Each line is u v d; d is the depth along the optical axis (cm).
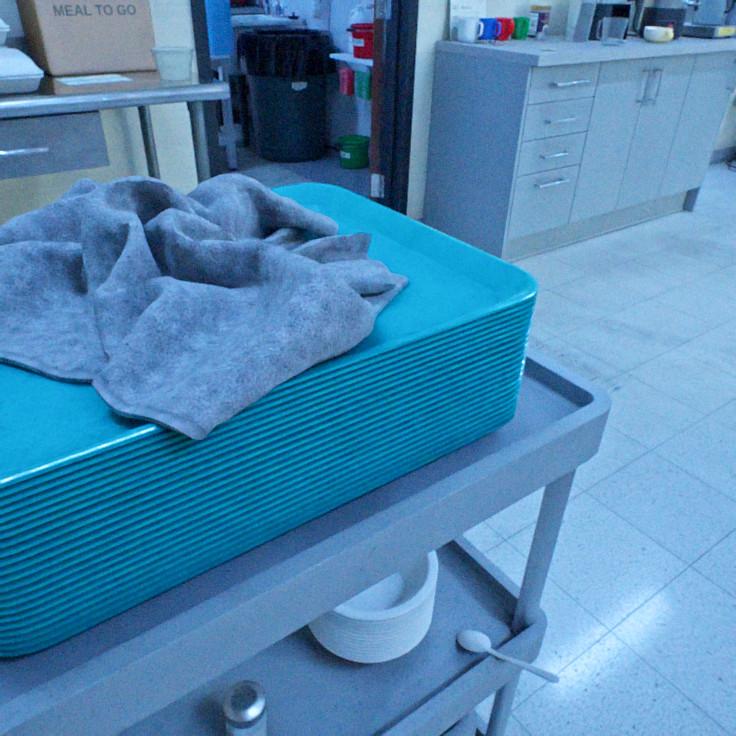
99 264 45.8
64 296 48.5
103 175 223.5
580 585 142.7
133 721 37.0
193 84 168.6
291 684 70.1
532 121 257.7
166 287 40.2
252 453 38.6
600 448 184.1
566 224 314.5
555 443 52.7
